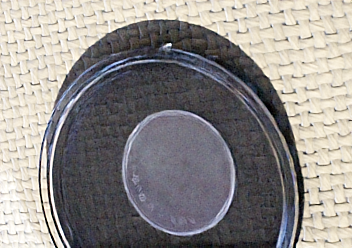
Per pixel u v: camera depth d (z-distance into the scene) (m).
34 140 0.154
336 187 0.127
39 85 0.152
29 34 0.152
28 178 0.156
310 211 0.130
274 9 0.128
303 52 0.127
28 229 0.158
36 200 0.156
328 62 0.125
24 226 0.159
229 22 0.132
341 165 0.126
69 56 0.148
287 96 0.129
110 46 0.143
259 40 0.130
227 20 0.132
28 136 0.155
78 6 0.145
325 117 0.126
